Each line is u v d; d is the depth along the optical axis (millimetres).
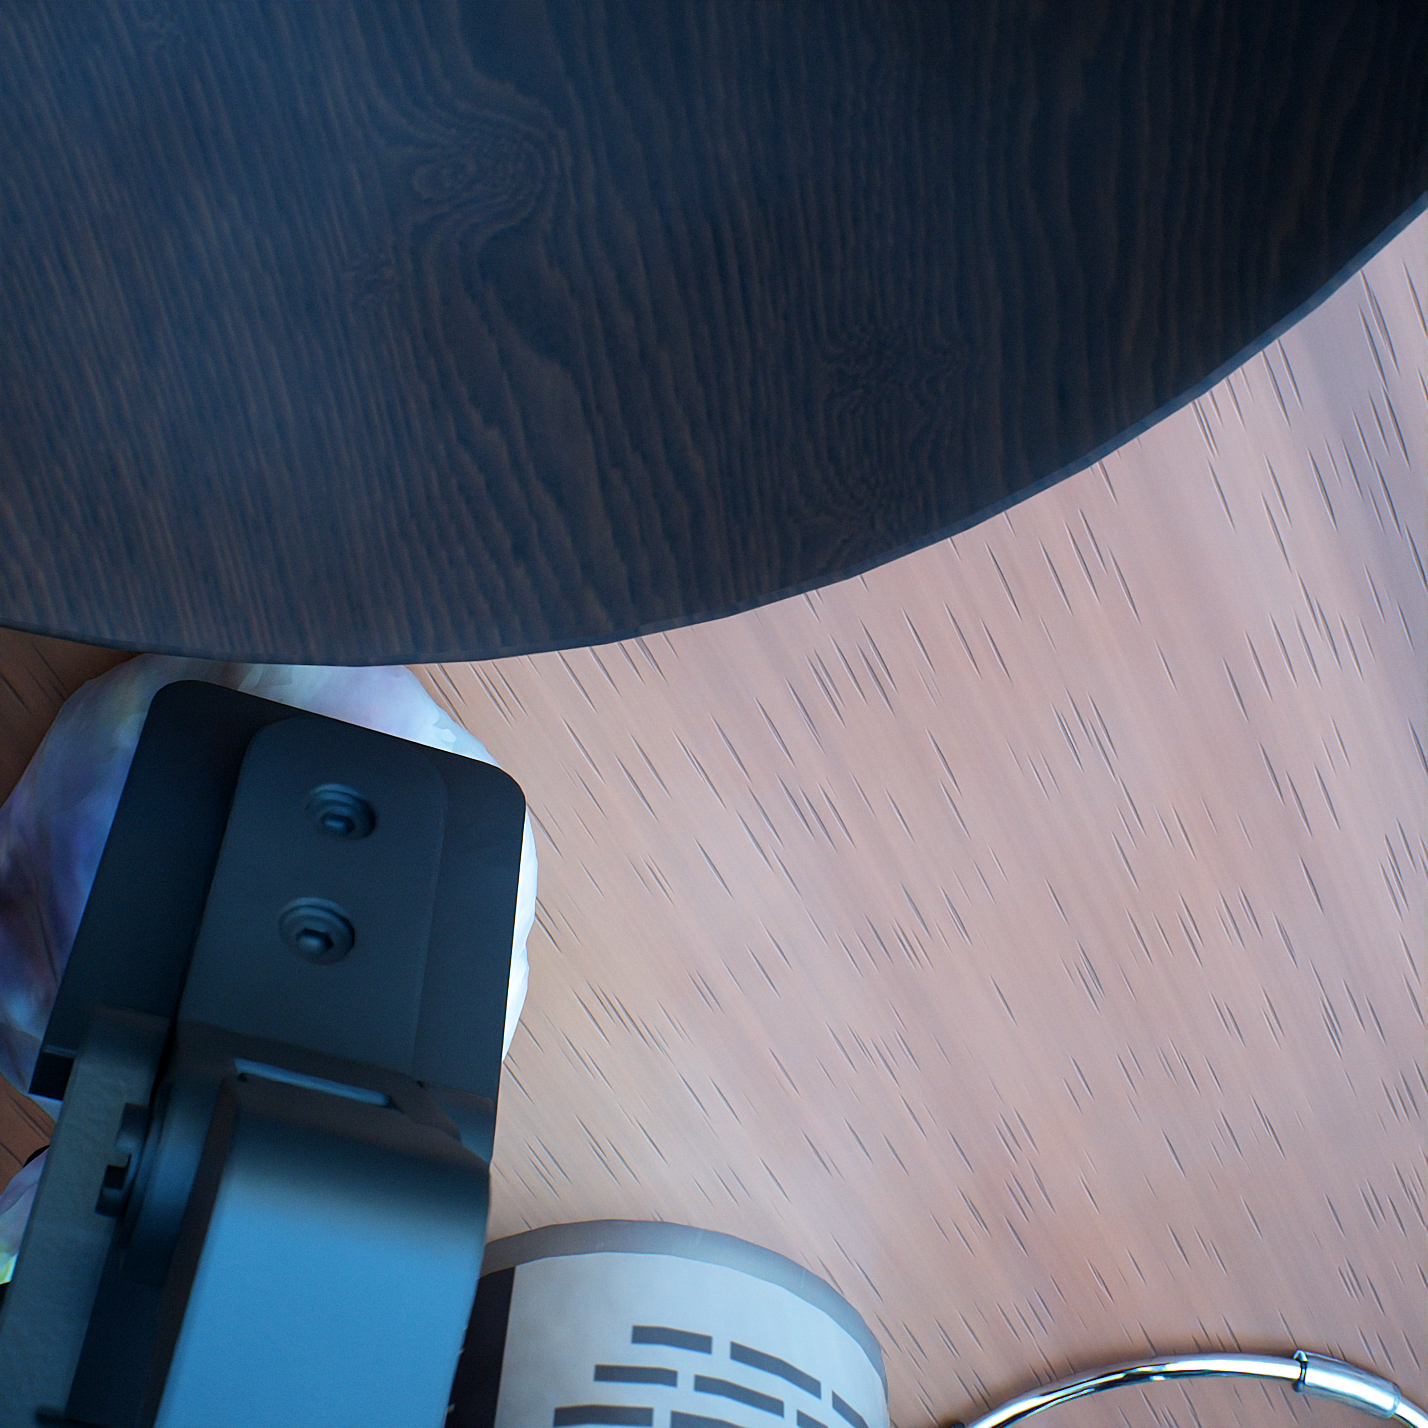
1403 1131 237
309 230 154
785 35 151
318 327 151
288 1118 91
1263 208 127
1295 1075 232
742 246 148
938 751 207
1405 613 197
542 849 216
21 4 154
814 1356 243
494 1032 152
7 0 153
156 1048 127
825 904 219
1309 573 195
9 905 181
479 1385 233
